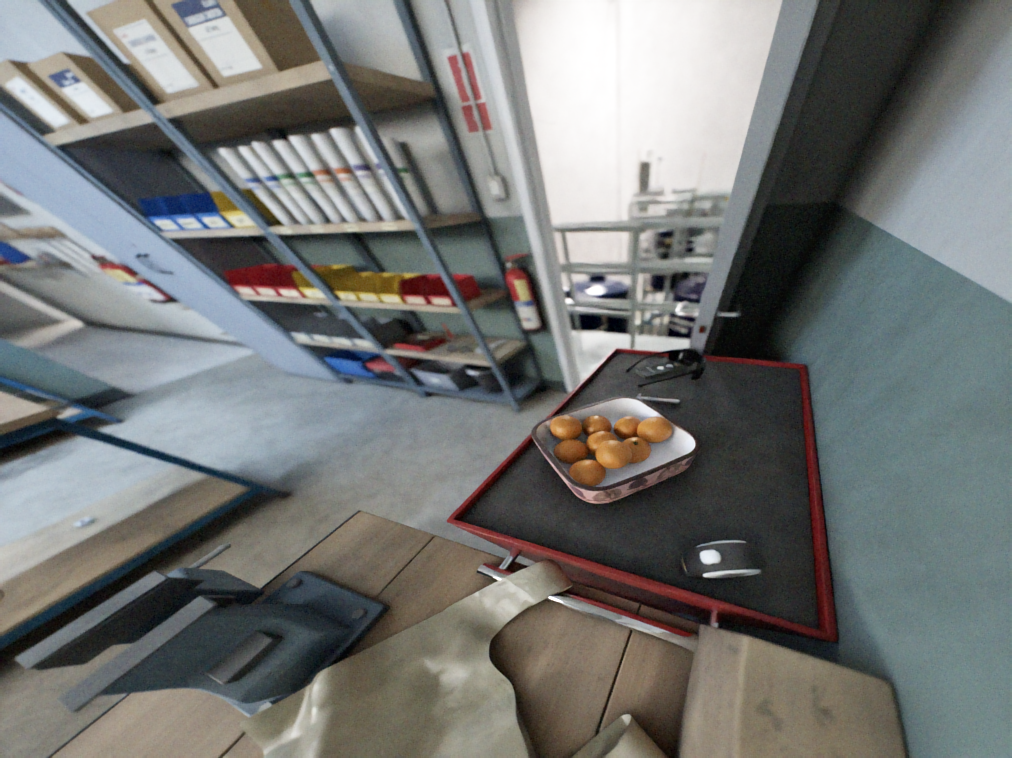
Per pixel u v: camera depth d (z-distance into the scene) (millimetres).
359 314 2117
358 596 343
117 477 1736
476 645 298
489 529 334
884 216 466
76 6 1024
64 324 4441
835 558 273
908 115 533
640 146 7313
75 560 1138
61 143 1166
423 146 1086
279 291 1627
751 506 339
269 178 1092
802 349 637
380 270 1662
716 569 232
